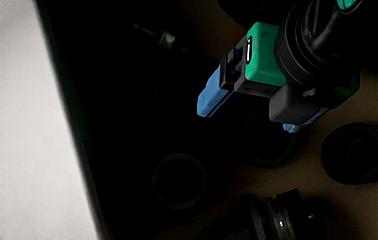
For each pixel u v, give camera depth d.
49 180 0.569
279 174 0.787
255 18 0.693
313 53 0.449
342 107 0.775
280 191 0.788
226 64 0.510
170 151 0.797
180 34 0.786
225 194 0.794
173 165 0.725
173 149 0.796
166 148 0.797
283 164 0.785
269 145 0.706
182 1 0.783
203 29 0.783
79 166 0.566
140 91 0.795
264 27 0.481
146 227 0.806
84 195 0.567
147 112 0.796
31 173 0.570
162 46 0.769
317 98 0.488
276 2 0.645
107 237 0.587
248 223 0.730
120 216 0.841
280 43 0.463
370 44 0.433
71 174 0.566
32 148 0.568
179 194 0.727
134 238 0.809
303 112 0.489
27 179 0.570
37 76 0.563
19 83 0.565
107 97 0.799
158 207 0.803
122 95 0.797
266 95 0.508
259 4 0.656
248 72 0.482
